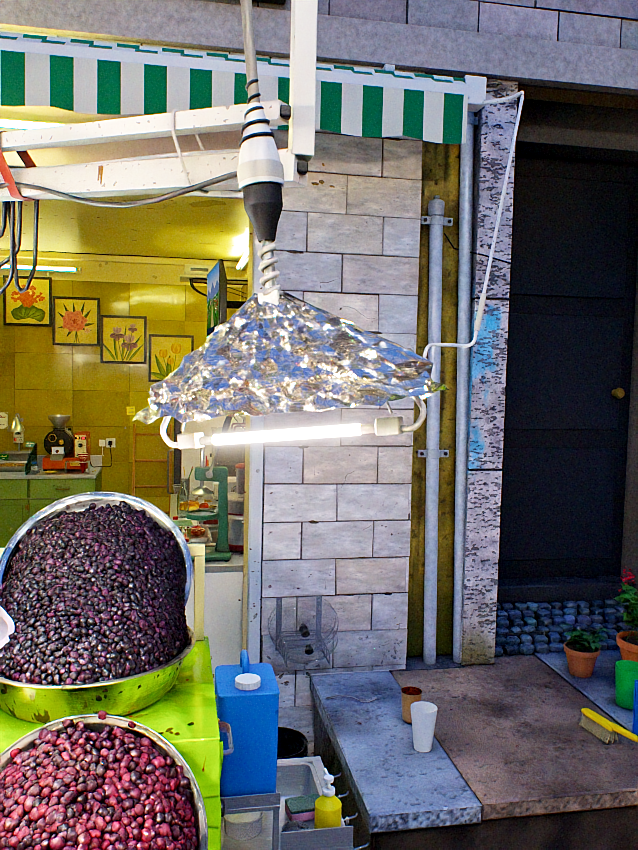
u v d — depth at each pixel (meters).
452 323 3.330
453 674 3.241
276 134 3.006
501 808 2.299
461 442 3.289
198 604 1.630
